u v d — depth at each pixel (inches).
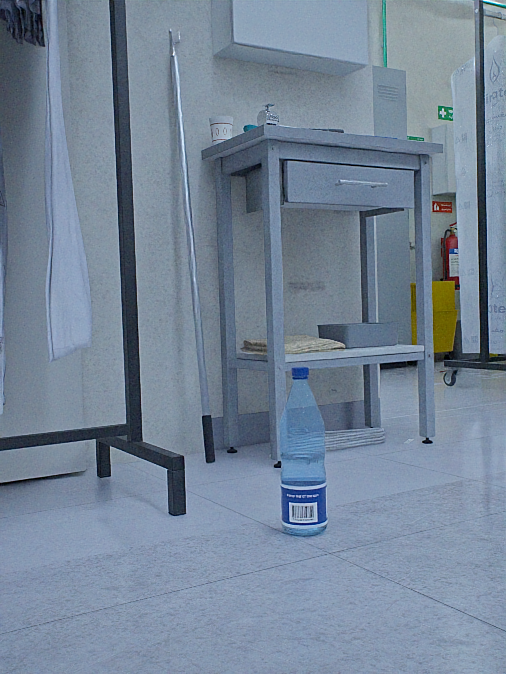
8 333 74.86
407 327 191.69
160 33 85.87
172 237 87.17
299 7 89.52
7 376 74.90
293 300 95.97
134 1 84.20
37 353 76.37
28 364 75.93
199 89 88.54
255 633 39.72
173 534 57.48
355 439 89.87
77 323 65.38
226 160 85.57
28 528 60.38
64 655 37.94
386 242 187.53
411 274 213.60
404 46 210.38
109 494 70.58
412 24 211.70
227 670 35.81
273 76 93.72
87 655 37.85
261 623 40.94
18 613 43.42
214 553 52.75
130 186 69.18
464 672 34.92
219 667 36.13
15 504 68.07
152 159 85.70
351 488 69.87
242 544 54.53
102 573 49.50
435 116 216.94
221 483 73.48
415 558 50.44
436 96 216.96
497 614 41.17
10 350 74.99
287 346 82.34
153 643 38.94
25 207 75.45
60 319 61.59
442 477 73.06
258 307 93.33
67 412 78.08
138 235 85.02
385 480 72.56
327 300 98.71
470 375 168.66
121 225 69.13
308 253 97.00
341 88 99.12
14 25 64.66
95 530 59.20
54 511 65.24
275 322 78.63
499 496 65.46
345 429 100.69
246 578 47.73
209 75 89.17
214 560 51.30
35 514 64.48
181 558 51.93
